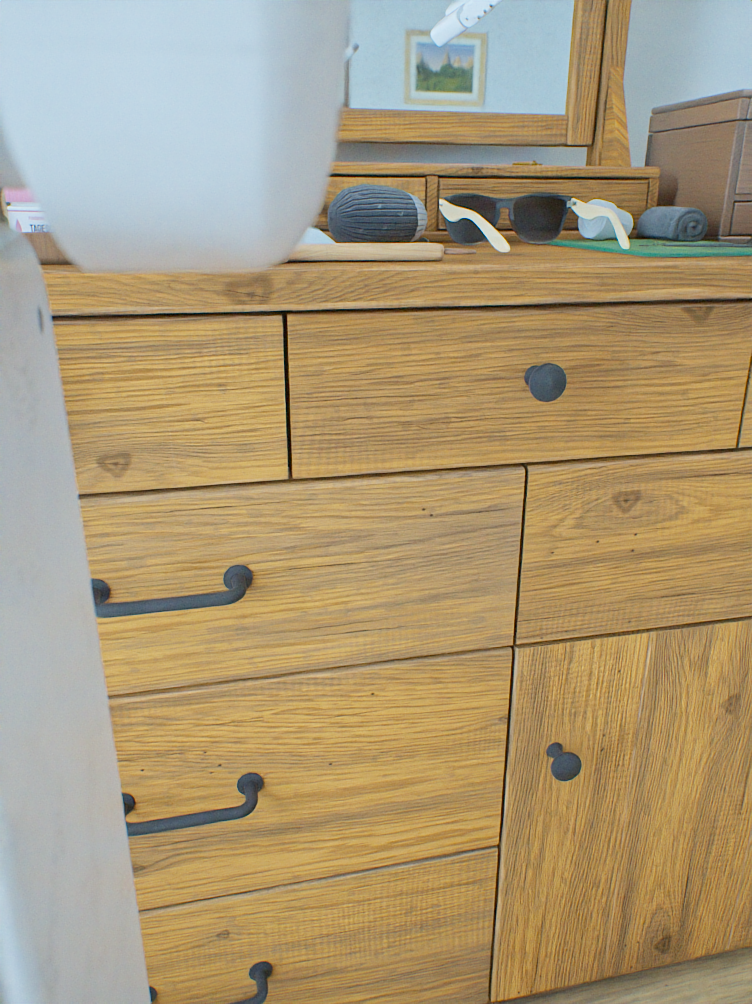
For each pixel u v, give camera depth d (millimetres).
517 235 845
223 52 75
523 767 791
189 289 556
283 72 78
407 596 694
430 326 618
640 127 1110
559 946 891
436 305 604
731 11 1086
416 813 779
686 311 665
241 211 97
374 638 701
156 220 98
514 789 798
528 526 699
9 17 70
